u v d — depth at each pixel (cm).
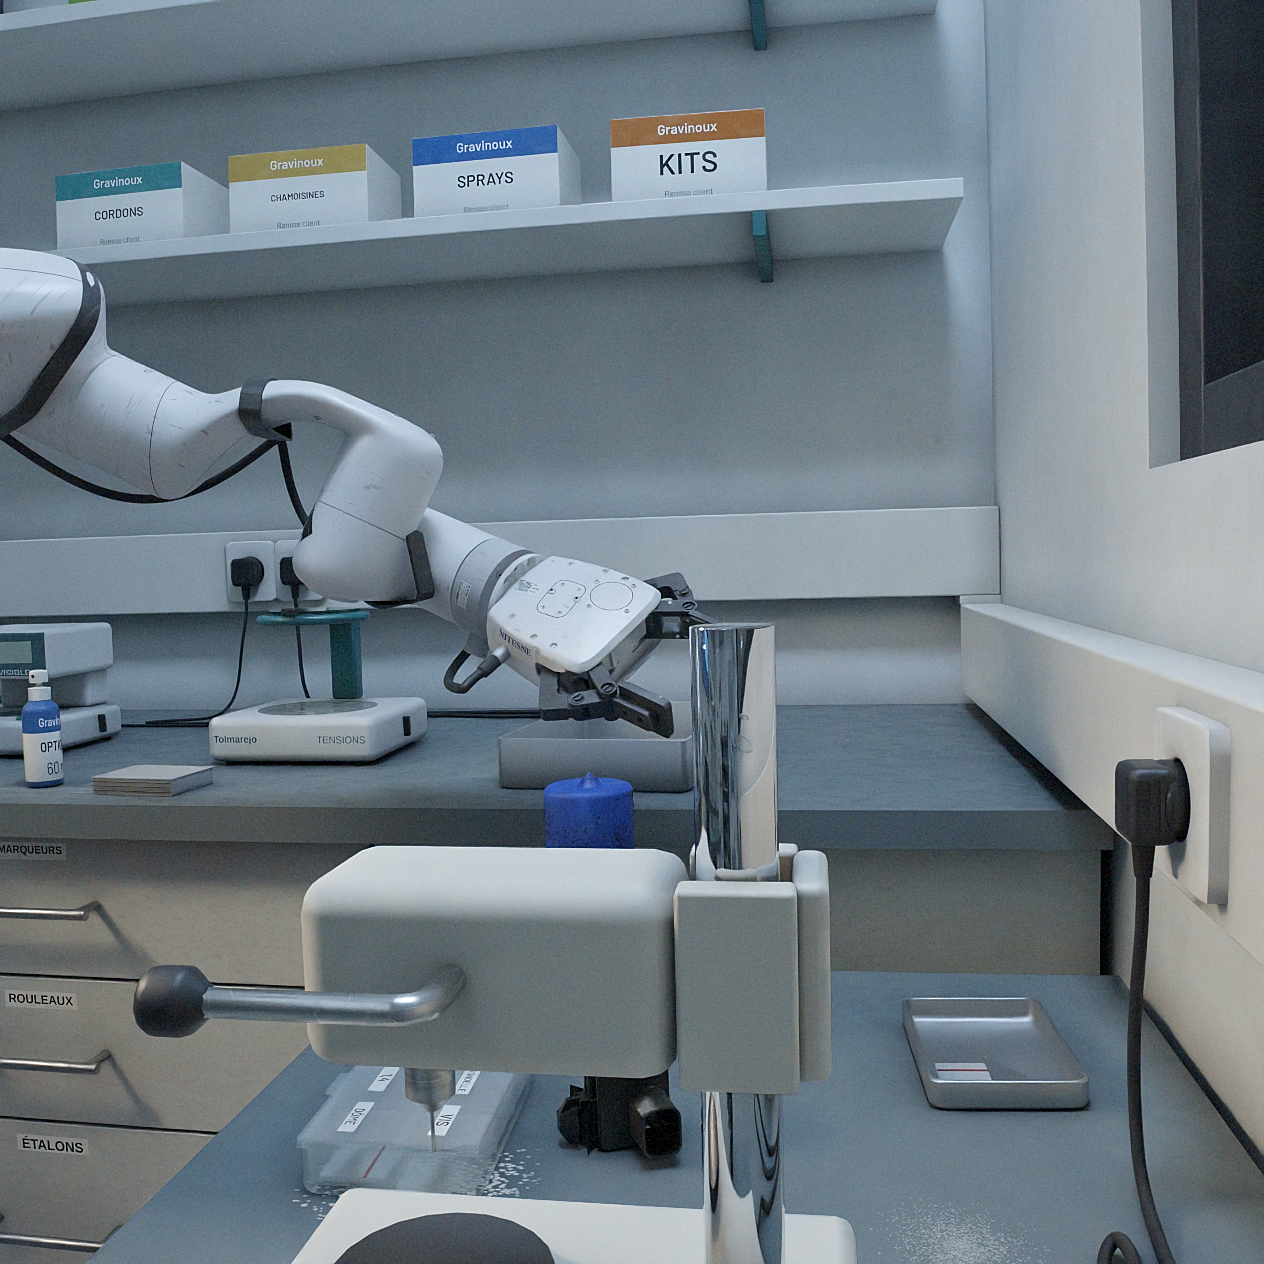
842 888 94.6
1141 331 81.3
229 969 103.3
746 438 153.8
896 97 148.1
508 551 87.3
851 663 153.5
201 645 167.5
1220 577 66.7
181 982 35.4
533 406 157.9
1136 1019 56.1
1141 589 83.0
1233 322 74.4
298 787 105.8
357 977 38.1
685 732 124.5
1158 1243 51.1
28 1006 106.7
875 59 148.1
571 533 153.1
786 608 154.4
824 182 150.1
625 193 136.2
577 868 39.2
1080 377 100.2
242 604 160.8
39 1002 106.5
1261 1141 60.9
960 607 150.9
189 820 98.8
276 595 159.0
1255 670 61.5
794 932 35.8
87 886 104.9
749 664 37.4
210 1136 104.7
